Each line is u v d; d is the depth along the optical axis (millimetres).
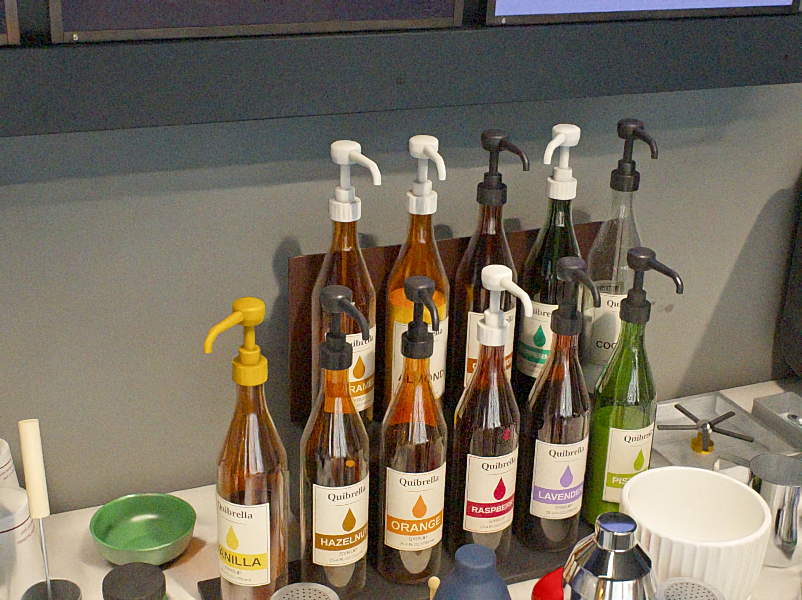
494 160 1354
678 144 1648
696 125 1648
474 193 1546
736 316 1813
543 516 1387
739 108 1667
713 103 1646
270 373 1525
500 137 1334
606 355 1495
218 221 1418
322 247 1487
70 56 1183
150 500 1440
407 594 1324
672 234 1704
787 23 1521
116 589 1212
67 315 1387
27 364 1390
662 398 1816
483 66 1370
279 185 1433
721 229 1737
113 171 1345
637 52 1447
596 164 1606
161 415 1485
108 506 1414
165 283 1421
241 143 1394
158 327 1439
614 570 1103
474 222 1563
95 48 1190
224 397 1511
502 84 1389
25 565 1169
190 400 1493
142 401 1467
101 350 1420
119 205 1363
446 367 1510
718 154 1683
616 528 1108
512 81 1393
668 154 1648
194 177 1386
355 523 1275
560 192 1392
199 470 1536
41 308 1371
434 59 1342
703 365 1824
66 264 1364
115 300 1404
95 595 1324
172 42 1219
